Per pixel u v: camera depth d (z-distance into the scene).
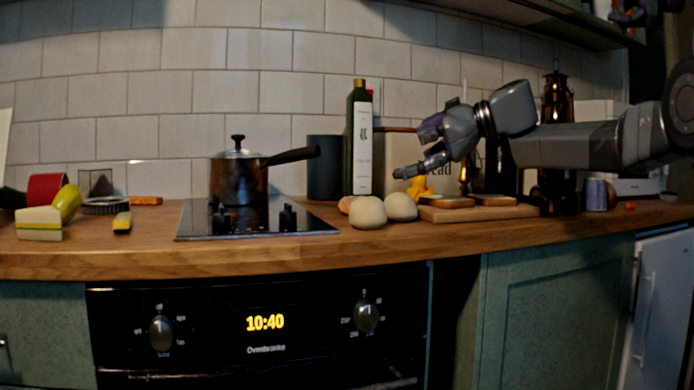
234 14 1.166
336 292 0.697
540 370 0.939
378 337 0.732
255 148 1.222
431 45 1.405
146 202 1.015
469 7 1.398
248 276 0.679
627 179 1.266
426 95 1.412
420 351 0.766
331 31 1.277
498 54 1.512
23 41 0.920
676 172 2.177
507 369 0.894
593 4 1.510
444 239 0.768
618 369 1.078
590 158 0.627
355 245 0.705
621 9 1.038
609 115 1.222
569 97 0.941
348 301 0.706
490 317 0.850
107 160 1.062
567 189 0.968
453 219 0.859
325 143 1.147
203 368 0.625
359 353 0.721
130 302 0.576
